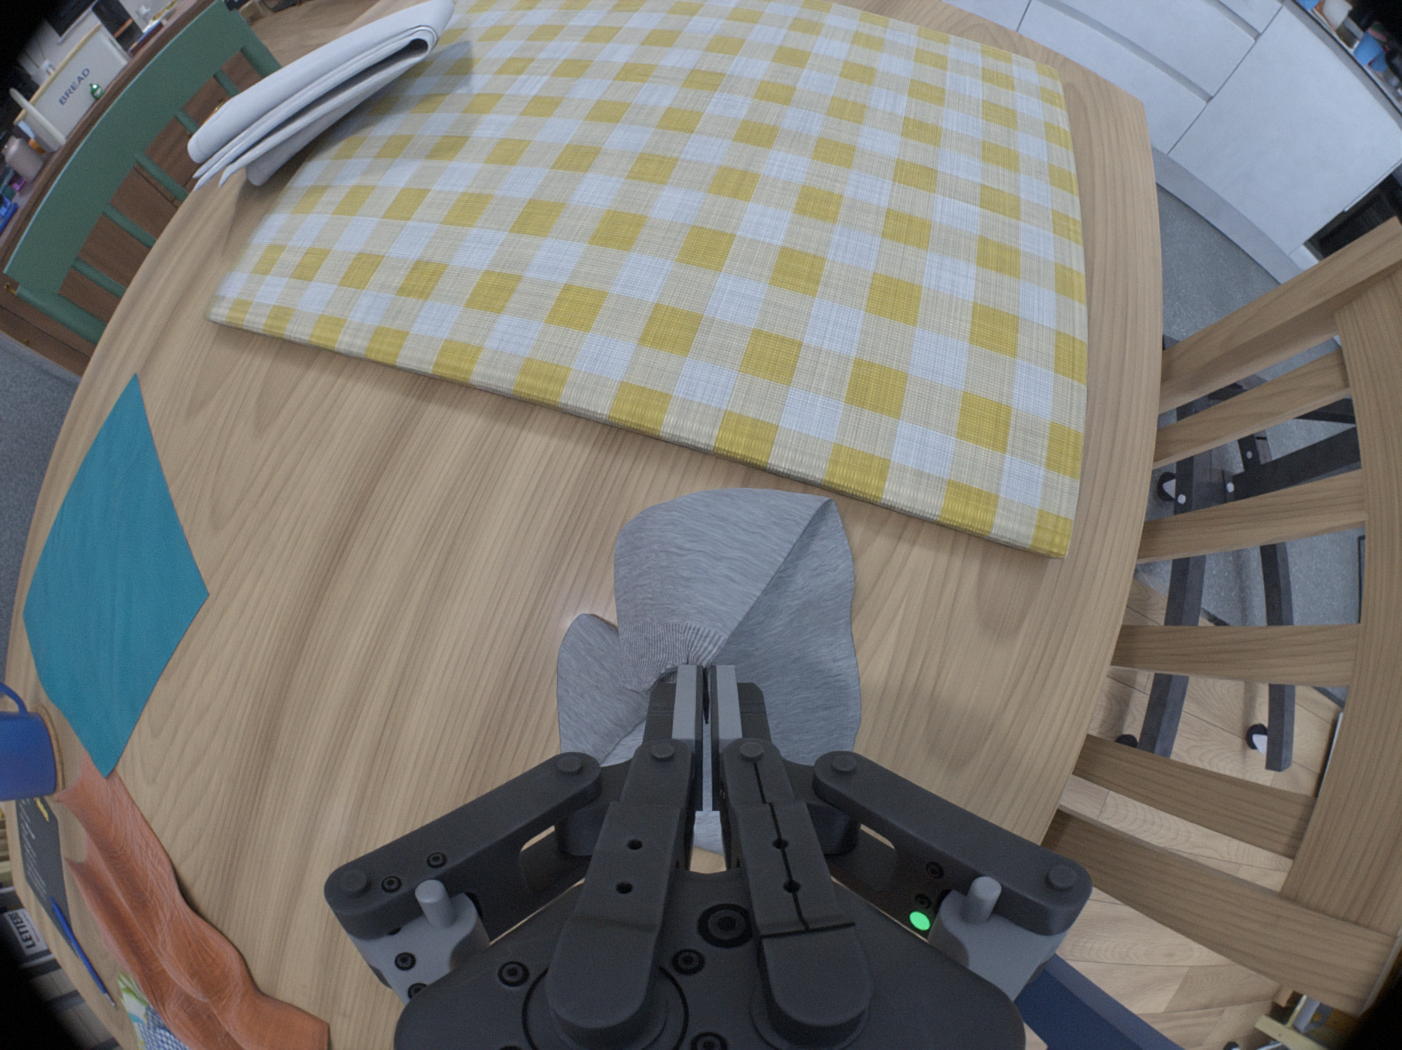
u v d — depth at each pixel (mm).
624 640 209
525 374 243
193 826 205
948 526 236
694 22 312
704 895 70
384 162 283
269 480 251
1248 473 813
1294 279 200
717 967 57
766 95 290
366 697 227
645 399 239
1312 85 506
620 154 280
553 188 274
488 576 240
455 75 303
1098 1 771
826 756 103
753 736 118
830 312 252
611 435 253
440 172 280
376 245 266
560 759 99
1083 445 231
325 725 223
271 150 270
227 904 194
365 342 250
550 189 274
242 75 774
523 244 264
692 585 174
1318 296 179
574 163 279
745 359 245
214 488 251
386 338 250
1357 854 82
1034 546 225
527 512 246
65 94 334
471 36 316
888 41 308
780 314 251
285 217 276
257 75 818
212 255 294
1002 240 259
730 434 236
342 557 242
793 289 255
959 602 235
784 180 274
